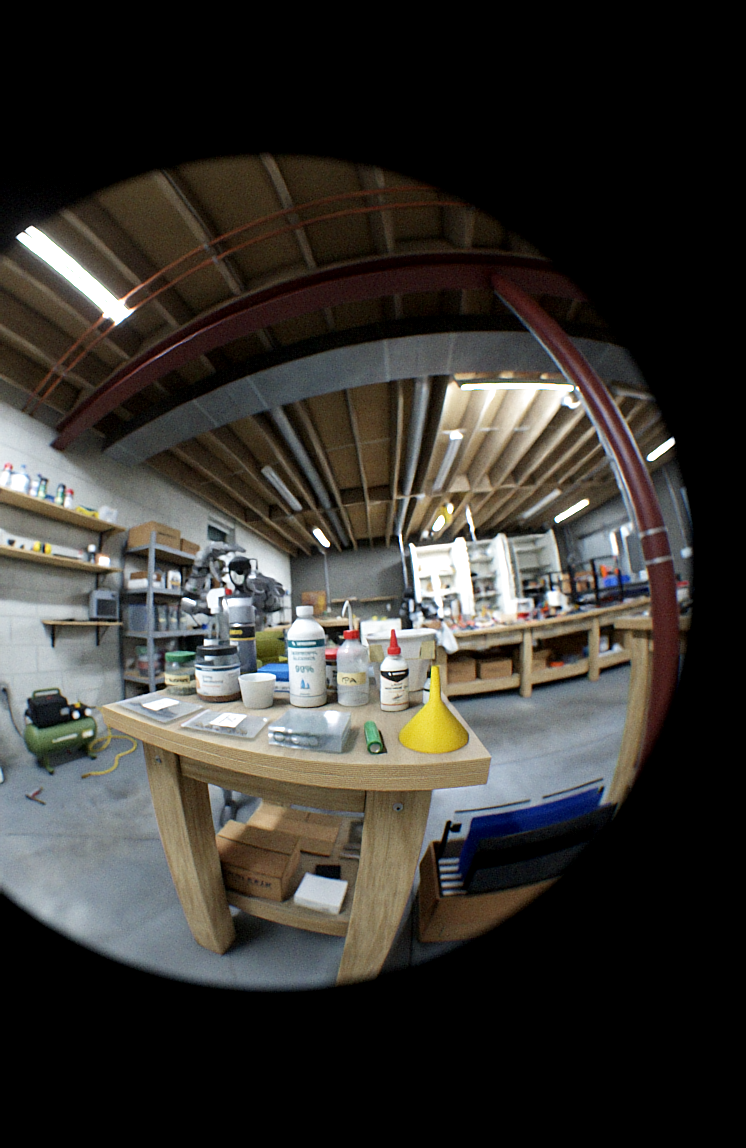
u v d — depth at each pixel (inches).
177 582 97.83
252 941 11.90
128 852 24.35
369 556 249.82
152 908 14.91
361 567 251.39
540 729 44.03
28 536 56.29
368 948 6.41
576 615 60.89
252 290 36.25
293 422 92.73
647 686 11.57
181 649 114.31
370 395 76.69
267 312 34.77
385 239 22.16
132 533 91.02
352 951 6.66
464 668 83.08
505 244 15.97
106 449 71.14
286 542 250.14
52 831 23.01
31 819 23.46
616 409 11.17
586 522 132.54
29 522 56.56
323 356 45.80
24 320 28.89
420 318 37.04
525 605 103.64
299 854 19.04
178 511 122.99
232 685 19.29
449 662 87.00
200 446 102.41
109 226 17.62
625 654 48.54
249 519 172.32
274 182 13.16
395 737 10.90
